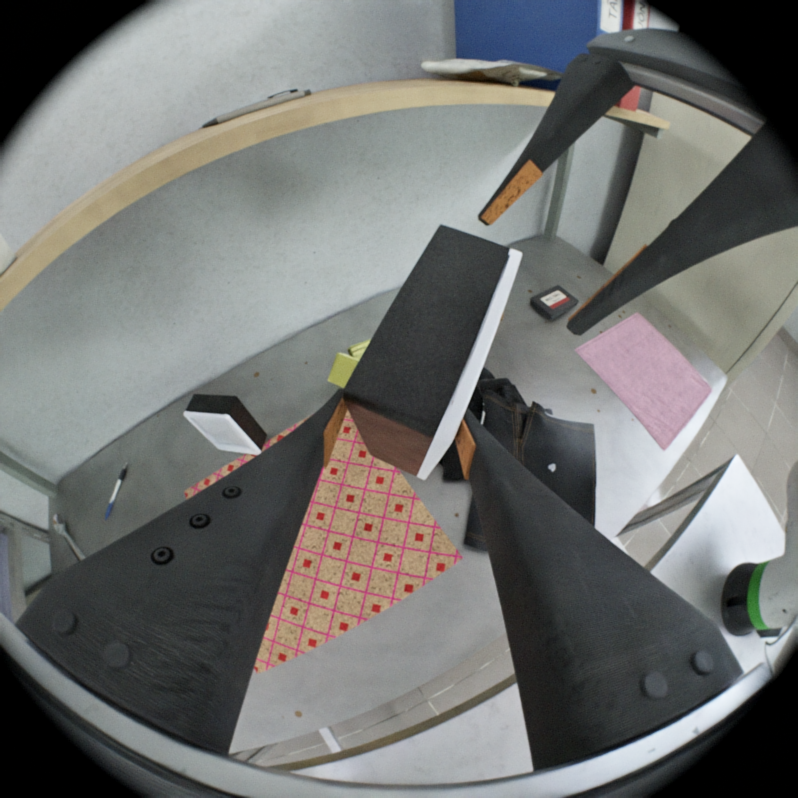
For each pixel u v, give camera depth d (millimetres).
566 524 60
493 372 617
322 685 348
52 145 183
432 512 485
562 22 187
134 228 369
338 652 377
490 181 673
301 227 551
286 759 730
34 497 521
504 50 288
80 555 432
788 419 1250
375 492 505
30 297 302
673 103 455
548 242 870
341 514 489
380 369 117
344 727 831
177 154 163
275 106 241
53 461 518
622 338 643
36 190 209
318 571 441
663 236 76
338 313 763
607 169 812
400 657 369
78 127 195
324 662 368
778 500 1003
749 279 564
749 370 1515
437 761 283
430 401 112
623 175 872
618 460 495
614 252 1025
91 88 164
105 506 510
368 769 279
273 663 362
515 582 53
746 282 579
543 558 51
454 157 581
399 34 320
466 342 120
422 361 117
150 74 207
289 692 340
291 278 624
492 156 616
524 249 848
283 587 429
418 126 491
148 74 205
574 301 695
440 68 285
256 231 508
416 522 474
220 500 58
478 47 314
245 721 306
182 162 170
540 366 617
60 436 500
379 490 506
